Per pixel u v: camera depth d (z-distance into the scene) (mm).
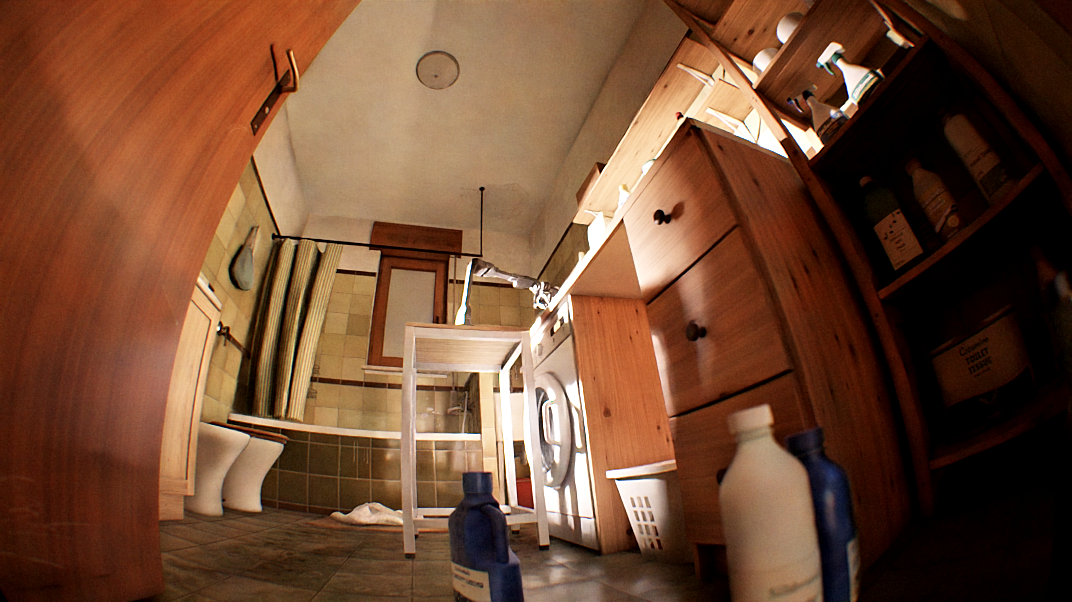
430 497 1943
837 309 566
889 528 349
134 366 305
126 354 290
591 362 1208
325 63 2100
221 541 614
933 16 371
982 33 226
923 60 435
